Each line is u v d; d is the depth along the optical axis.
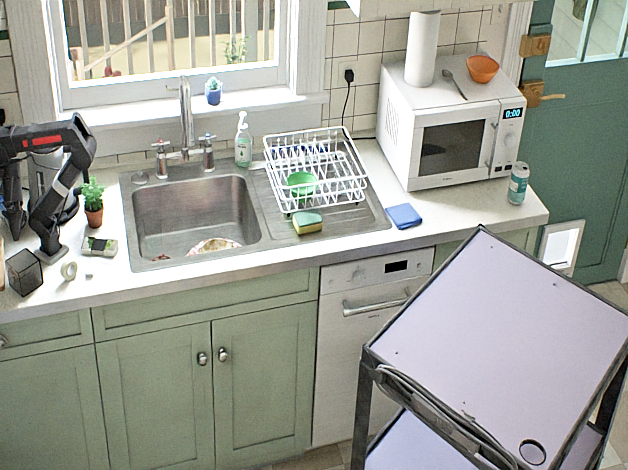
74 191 2.706
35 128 2.351
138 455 2.881
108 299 2.469
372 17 2.985
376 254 2.721
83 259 2.559
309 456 3.250
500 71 3.018
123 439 2.810
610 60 3.452
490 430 1.953
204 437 2.930
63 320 2.502
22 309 2.390
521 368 2.109
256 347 2.808
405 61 3.033
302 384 2.956
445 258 2.886
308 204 2.847
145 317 2.595
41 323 2.482
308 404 3.017
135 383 2.715
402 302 2.826
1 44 2.612
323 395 3.016
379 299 2.868
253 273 2.596
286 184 2.928
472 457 1.946
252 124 3.031
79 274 2.506
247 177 2.934
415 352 2.129
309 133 3.143
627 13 3.382
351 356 2.963
